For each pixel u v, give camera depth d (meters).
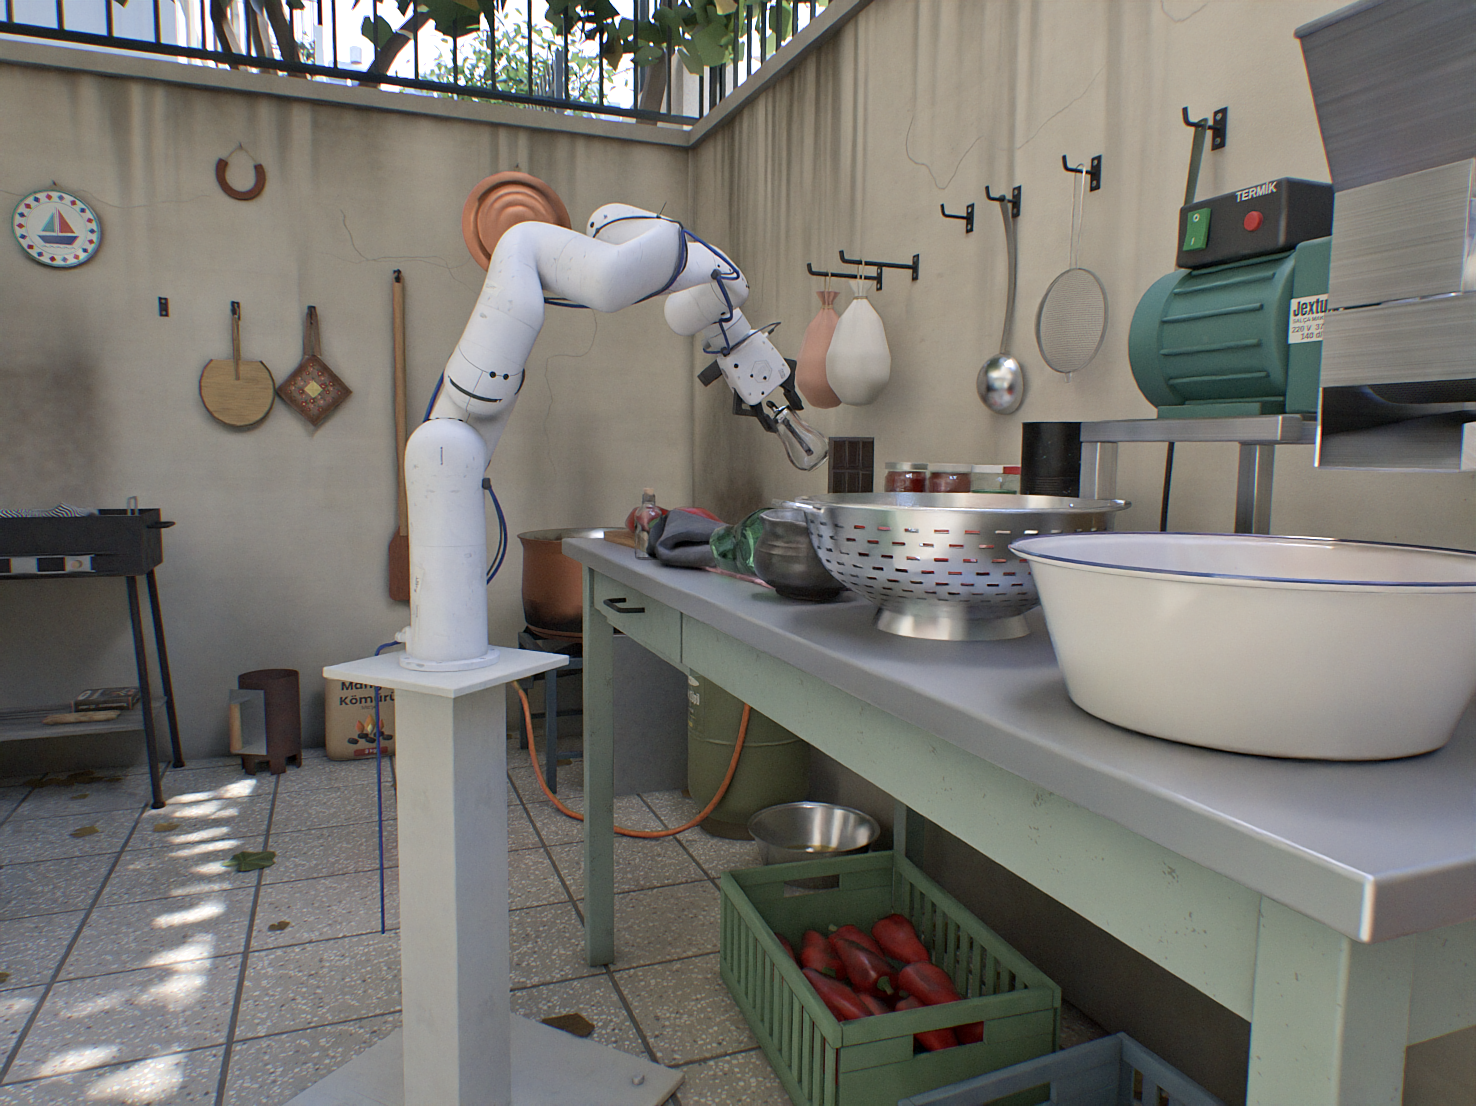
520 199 3.097
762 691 1.035
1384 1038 0.439
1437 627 0.490
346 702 2.912
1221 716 0.528
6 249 2.655
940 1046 1.406
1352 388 0.799
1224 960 0.495
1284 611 0.493
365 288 2.987
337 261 2.952
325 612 3.035
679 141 3.263
